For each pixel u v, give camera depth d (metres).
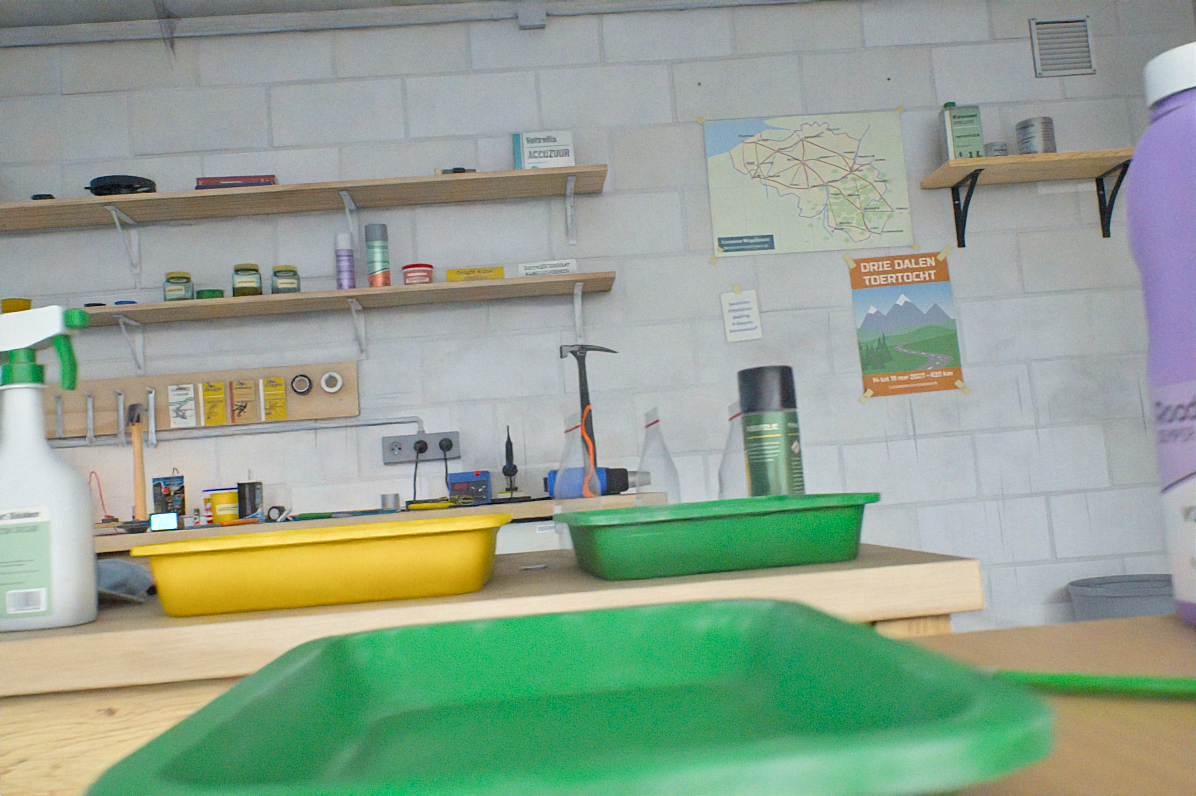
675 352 3.359
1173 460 0.458
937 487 3.355
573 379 3.335
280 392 3.252
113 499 3.239
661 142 3.422
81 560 0.921
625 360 3.349
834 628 0.328
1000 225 3.446
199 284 3.311
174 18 3.387
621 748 0.316
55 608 0.899
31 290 3.285
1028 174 3.364
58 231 3.307
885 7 3.498
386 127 3.385
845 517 0.939
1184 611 0.460
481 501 3.078
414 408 3.306
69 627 0.903
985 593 3.331
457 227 3.365
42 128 3.336
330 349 3.311
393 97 3.396
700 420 3.341
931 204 3.443
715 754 0.188
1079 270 3.443
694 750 0.192
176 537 2.634
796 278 3.399
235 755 0.253
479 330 3.338
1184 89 0.459
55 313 0.935
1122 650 0.424
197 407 3.244
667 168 3.415
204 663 0.836
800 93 3.457
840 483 3.343
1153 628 0.470
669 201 3.405
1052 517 3.363
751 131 3.435
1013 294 3.428
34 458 0.924
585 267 3.372
